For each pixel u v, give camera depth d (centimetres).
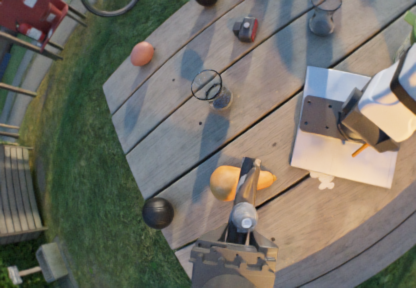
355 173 28.4
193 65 43.8
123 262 139.4
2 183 165.3
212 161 39.5
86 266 159.7
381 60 28.4
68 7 183.4
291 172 33.6
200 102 41.9
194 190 40.3
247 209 21.6
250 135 37.2
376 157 27.1
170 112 45.0
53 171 197.1
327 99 30.5
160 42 48.9
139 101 49.0
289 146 34.3
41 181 214.5
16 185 185.7
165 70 46.8
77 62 201.8
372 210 27.2
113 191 147.9
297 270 55.8
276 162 34.8
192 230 39.6
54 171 194.7
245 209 21.6
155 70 48.6
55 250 180.8
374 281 72.7
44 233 207.0
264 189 35.1
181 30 46.7
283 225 33.1
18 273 137.6
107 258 144.5
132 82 51.0
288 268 57.1
